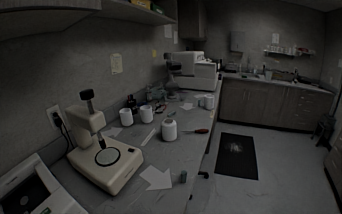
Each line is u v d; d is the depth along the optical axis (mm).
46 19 264
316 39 1454
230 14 2074
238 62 2396
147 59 1195
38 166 310
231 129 2211
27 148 371
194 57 1254
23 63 331
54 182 271
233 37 2160
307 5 1235
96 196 369
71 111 402
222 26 2239
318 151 1294
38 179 300
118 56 859
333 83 1263
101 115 387
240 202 1018
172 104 1091
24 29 249
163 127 643
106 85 806
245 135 2013
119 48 853
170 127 631
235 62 2422
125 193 395
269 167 1336
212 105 949
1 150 254
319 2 935
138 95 1114
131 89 1051
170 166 514
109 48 772
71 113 396
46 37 399
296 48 1693
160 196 388
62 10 253
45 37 395
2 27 151
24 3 137
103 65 756
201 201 1105
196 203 1090
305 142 1562
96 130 373
